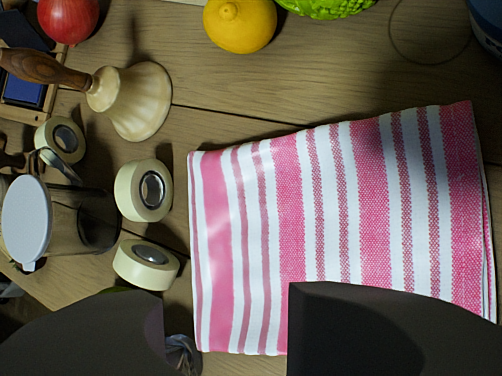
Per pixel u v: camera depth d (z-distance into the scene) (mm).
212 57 382
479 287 234
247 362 337
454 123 250
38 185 349
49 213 342
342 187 299
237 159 330
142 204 356
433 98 281
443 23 280
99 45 468
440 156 259
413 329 62
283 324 307
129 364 53
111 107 374
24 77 305
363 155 289
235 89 366
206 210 346
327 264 299
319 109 325
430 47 284
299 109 334
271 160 324
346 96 315
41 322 71
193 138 385
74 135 455
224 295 339
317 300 91
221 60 377
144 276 338
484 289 237
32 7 562
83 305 89
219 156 339
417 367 56
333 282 113
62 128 442
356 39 314
